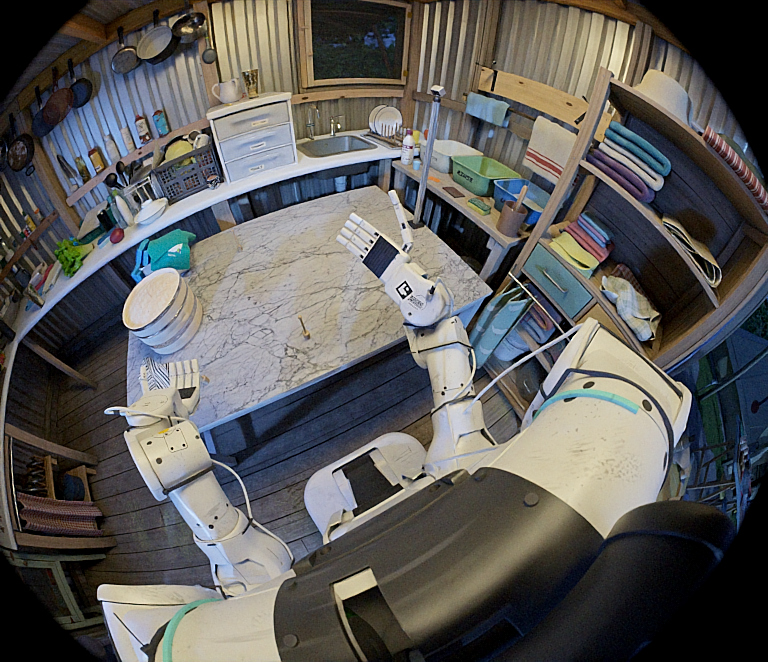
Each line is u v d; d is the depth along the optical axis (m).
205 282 0.840
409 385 1.398
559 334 0.956
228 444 1.170
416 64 1.106
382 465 0.771
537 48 0.479
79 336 1.289
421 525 0.079
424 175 0.818
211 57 0.600
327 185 1.822
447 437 0.358
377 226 1.020
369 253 0.504
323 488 0.780
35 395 0.780
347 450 1.197
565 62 0.422
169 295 0.601
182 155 0.771
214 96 0.823
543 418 0.107
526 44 0.496
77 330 1.275
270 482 1.080
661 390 0.092
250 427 1.235
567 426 0.085
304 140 1.333
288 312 0.766
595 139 0.577
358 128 1.512
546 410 0.114
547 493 0.060
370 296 0.806
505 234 0.841
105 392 1.230
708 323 0.212
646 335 0.451
